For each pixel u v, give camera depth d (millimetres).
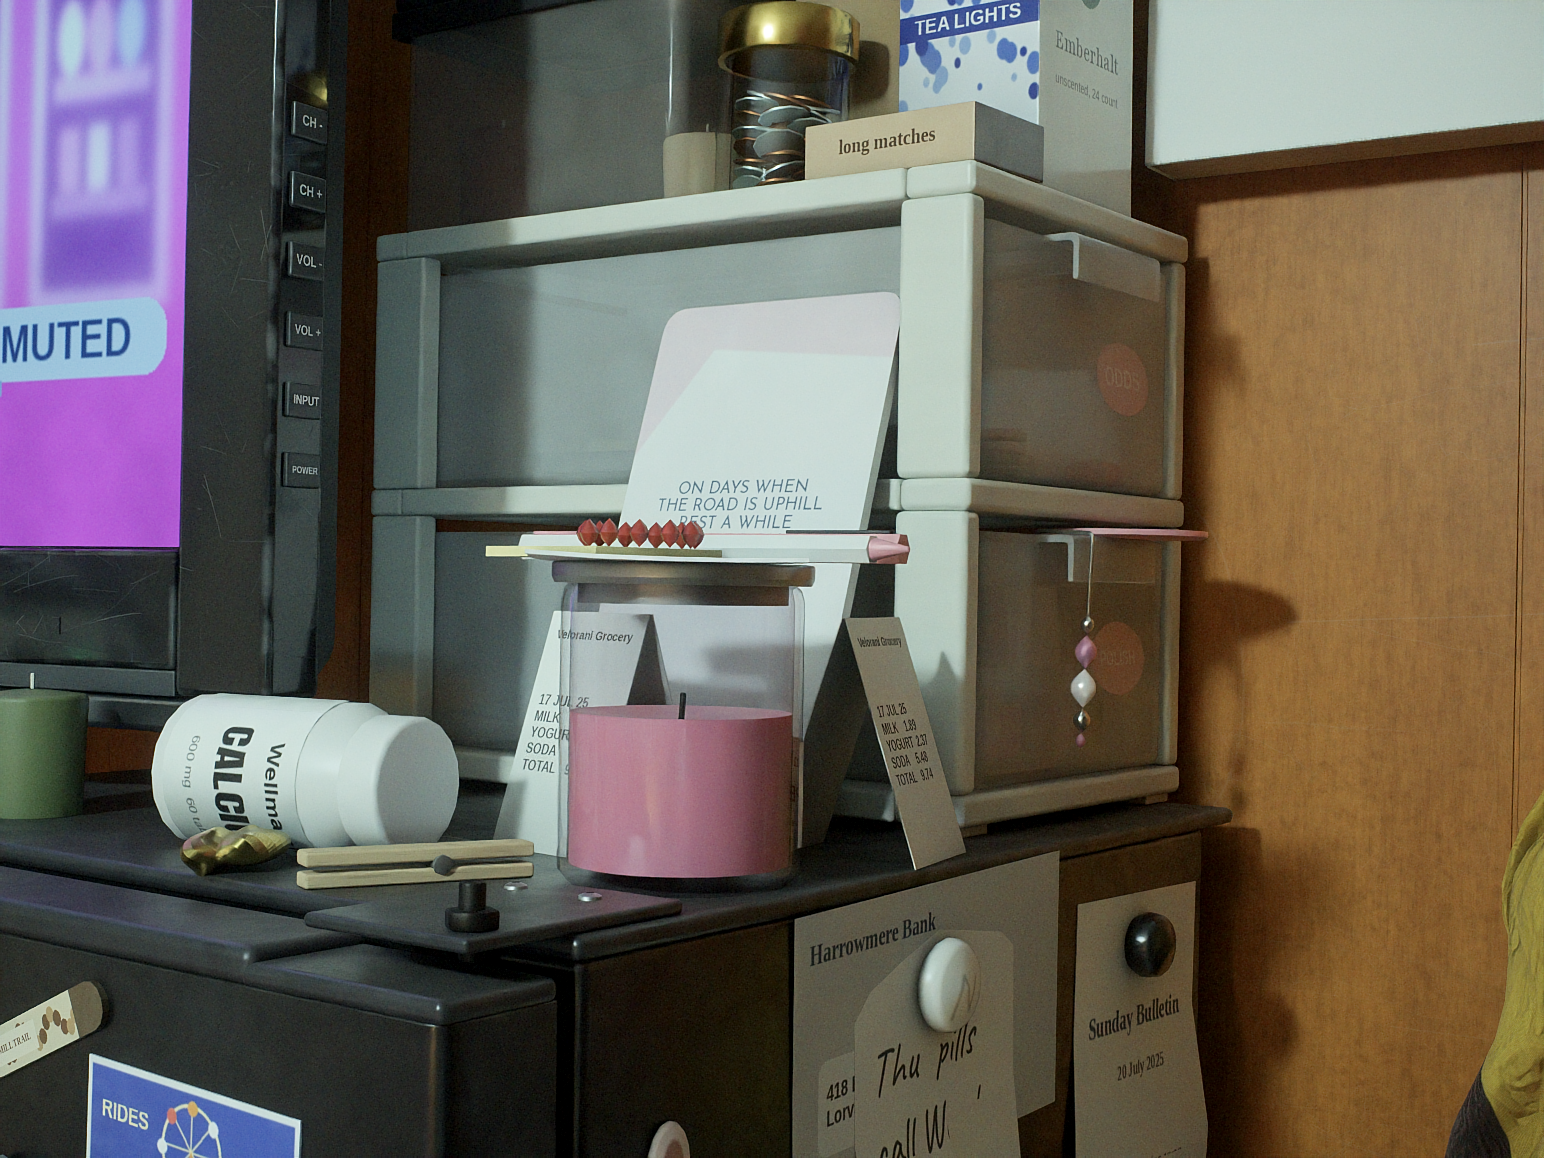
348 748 629
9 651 795
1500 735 810
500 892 557
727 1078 564
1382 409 841
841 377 751
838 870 641
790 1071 589
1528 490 804
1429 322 829
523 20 919
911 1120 643
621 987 526
